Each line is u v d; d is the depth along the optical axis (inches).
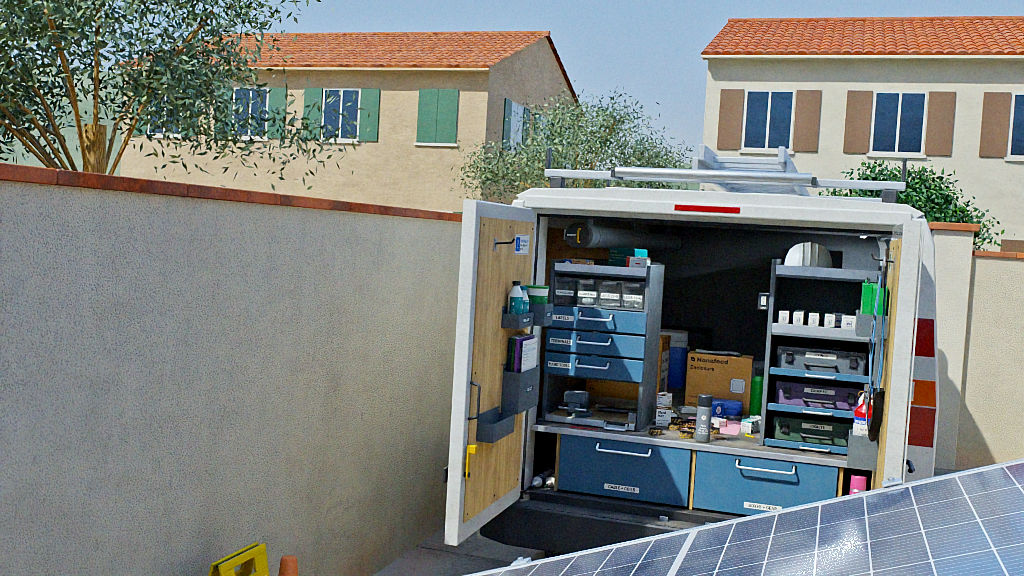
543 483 189.15
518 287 164.26
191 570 141.38
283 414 162.27
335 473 180.97
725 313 298.16
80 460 118.74
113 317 122.43
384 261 194.14
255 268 151.47
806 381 181.90
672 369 245.79
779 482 172.68
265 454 157.91
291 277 161.61
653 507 178.18
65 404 115.76
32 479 111.72
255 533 156.75
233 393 148.25
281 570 151.21
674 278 302.51
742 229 271.06
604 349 186.31
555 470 185.61
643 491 180.04
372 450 195.04
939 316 332.48
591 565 86.03
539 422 188.99
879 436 146.45
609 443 181.71
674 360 245.57
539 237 182.82
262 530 158.65
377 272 191.55
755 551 75.83
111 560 125.19
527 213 173.28
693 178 173.12
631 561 83.50
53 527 115.30
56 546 115.97
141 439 129.06
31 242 109.16
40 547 113.59
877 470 144.85
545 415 190.06
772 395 191.16
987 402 330.91
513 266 167.19
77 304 116.46
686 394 214.78
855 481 169.06
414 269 208.09
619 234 212.37
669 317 303.33
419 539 221.16
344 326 180.25
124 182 121.13
